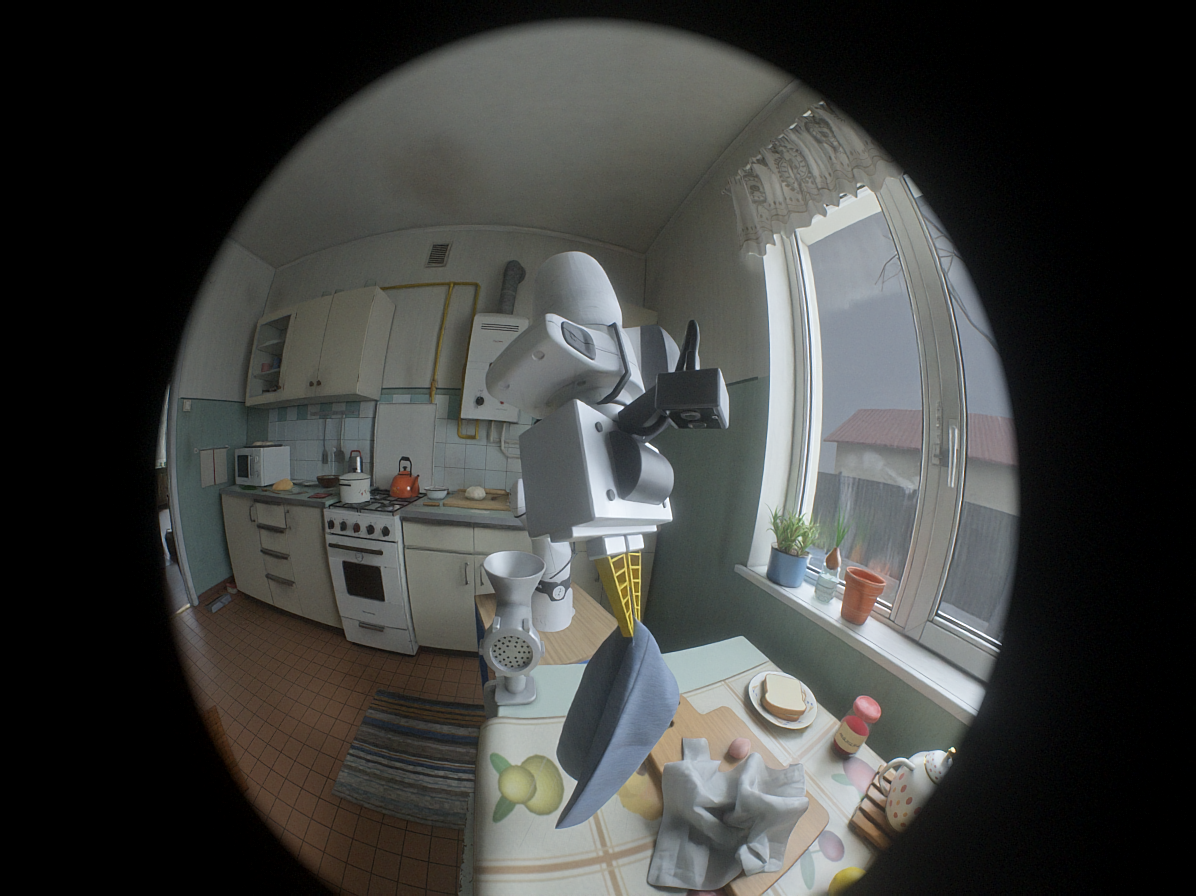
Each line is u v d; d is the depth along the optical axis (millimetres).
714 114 417
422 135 500
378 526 1064
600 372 166
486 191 1054
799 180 326
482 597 821
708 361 1077
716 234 886
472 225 1360
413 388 1536
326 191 513
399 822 413
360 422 1460
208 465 632
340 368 1113
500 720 357
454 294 1477
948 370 192
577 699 208
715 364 1028
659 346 266
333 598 1088
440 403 1597
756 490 813
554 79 348
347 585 1060
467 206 1158
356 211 826
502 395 164
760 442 795
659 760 299
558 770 290
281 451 1126
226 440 832
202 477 571
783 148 298
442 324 1473
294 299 1035
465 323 1542
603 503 139
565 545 715
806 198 344
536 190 1096
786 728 325
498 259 1494
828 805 148
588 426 145
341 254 1102
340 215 778
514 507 652
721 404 136
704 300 1063
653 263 1603
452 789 625
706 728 351
